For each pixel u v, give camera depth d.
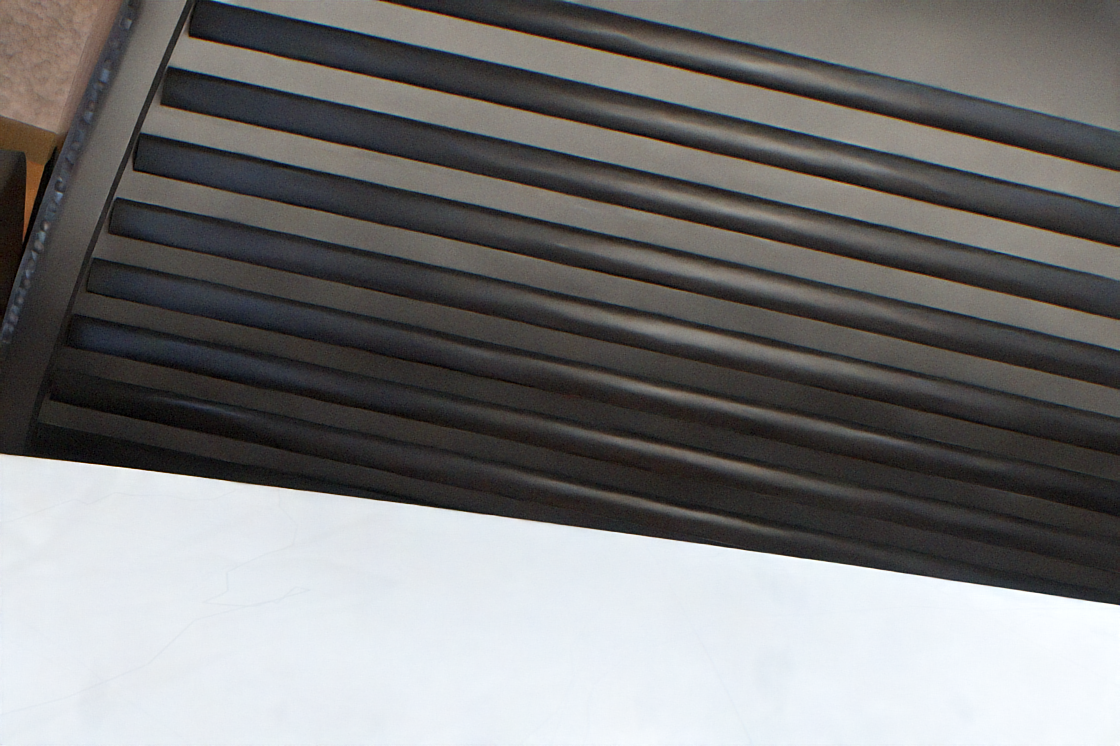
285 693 0.100
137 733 0.097
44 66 1.226
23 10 1.237
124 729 0.097
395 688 0.100
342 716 0.099
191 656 0.102
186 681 0.100
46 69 1.225
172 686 0.100
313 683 0.100
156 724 0.098
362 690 0.100
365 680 0.101
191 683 0.100
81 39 1.230
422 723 0.098
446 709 0.099
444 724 0.098
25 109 1.219
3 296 0.178
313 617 0.104
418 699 0.100
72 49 1.228
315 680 0.101
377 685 0.100
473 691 0.100
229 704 0.099
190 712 0.098
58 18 1.235
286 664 0.101
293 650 0.102
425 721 0.099
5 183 0.172
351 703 0.099
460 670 0.102
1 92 1.223
